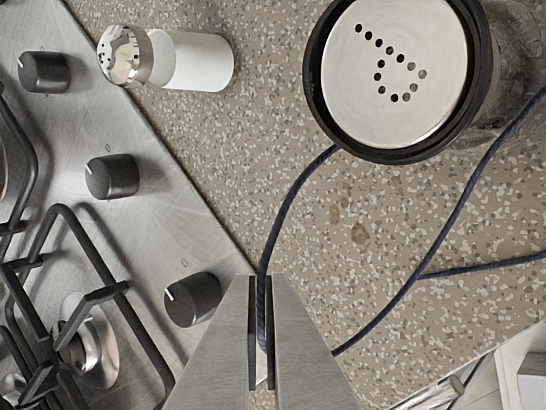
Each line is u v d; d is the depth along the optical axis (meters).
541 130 0.222
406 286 0.204
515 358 0.985
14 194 0.524
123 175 0.378
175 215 0.374
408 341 0.282
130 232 0.413
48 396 0.532
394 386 0.293
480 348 0.257
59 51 0.425
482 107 0.149
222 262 0.353
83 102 0.418
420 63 0.131
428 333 0.273
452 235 0.255
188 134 0.358
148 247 0.402
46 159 0.471
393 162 0.144
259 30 0.303
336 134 0.153
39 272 0.524
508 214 0.237
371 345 0.297
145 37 0.262
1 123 0.512
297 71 0.292
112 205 0.421
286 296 0.144
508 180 0.234
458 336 0.263
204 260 0.364
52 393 0.535
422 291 0.271
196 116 0.349
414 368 0.283
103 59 0.261
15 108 0.489
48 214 0.456
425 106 0.132
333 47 0.145
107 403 0.489
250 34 0.308
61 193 0.467
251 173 0.329
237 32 0.314
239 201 0.340
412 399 0.501
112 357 0.462
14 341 0.573
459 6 0.126
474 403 1.212
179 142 0.365
